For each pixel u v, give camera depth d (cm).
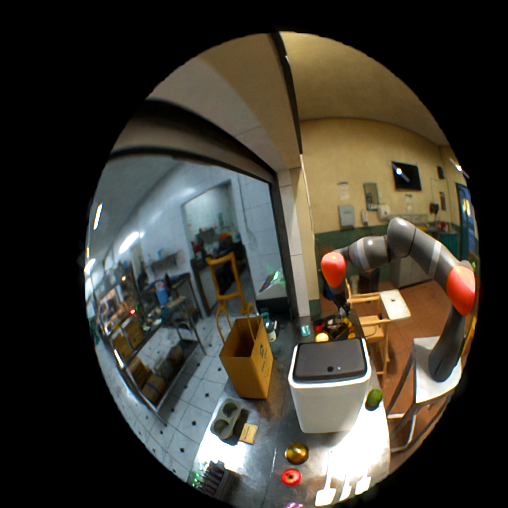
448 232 199.7
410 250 46.6
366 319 147.5
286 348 92.4
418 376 42.8
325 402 34.7
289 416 51.5
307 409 37.1
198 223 426.0
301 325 102.6
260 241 272.4
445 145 106.1
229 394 68.0
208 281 372.3
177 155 18.6
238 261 566.8
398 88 63.6
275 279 132.0
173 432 98.3
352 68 73.5
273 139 39.7
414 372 48.4
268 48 6.8
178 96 9.5
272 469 31.0
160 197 273.8
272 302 126.5
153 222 295.8
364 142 230.6
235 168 40.1
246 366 57.9
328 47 44.4
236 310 349.8
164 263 323.2
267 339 81.5
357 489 12.3
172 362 174.6
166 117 12.2
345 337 83.0
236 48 5.3
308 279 103.2
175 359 174.2
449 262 31.3
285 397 60.2
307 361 39.7
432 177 203.3
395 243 52.1
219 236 542.7
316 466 29.7
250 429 48.9
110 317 185.7
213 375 193.8
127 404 90.2
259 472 31.4
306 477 26.2
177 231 291.7
